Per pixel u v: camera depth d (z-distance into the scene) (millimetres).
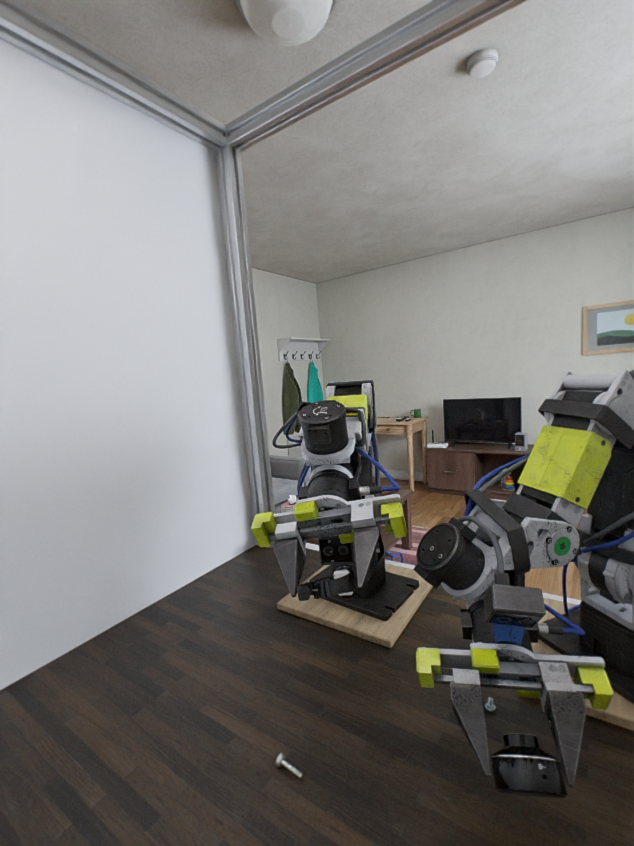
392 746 427
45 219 593
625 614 478
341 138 1942
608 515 474
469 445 4030
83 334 641
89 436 651
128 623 693
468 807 360
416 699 486
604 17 1341
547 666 353
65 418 621
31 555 585
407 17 602
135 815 376
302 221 2949
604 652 494
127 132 695
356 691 506
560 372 3634
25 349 575
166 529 774
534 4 1274
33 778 420
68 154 617
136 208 712
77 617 639
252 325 909
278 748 435
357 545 390
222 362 886
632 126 2014
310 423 450
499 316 3849
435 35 596
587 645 511
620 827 334
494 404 3808
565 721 315
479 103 1754
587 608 509
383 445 4794
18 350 567
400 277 4345
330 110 1727
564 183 2633
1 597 554
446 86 1630
